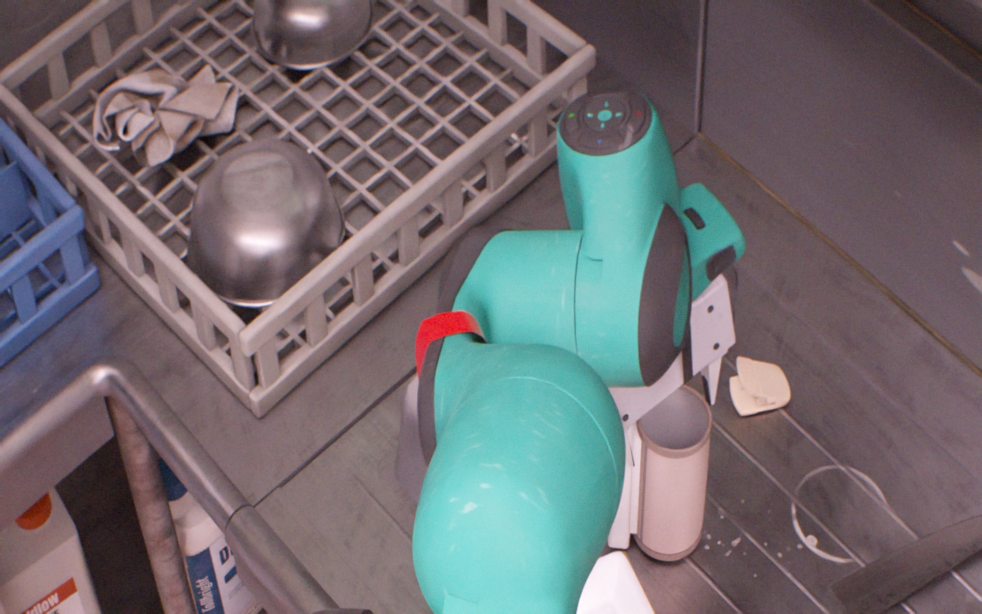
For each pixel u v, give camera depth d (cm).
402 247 171.0
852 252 174.2
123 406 168.0
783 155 175.1
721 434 164.6
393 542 159.4
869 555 157.2
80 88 189.9
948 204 158.4
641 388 137.6
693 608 154.9
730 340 140.3
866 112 161.1
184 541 218.6
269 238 169.2
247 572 161.7
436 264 176.5
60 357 172.3
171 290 168.8
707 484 161.7
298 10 187.6
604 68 191.1
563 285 117.0
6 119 180.9
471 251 119.5
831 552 157.5
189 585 209.7
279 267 170.6
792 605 154.8
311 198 171.4
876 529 158.6
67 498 249.9
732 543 158.3
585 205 117.4
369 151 183.6
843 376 167.8
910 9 152.2
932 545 156.3
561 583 90.0
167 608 208.8
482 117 186.6
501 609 89.5
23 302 169.5
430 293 174.6
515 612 89.5
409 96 187.8
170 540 200.1
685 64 180.0
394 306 173.8
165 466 217.0
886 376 167.2
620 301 115.8
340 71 192.2
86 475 251.9
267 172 172.3
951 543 156.4
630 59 187.5
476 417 93.4
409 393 155.4
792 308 171.8
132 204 182.8
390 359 170.4
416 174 183.3
